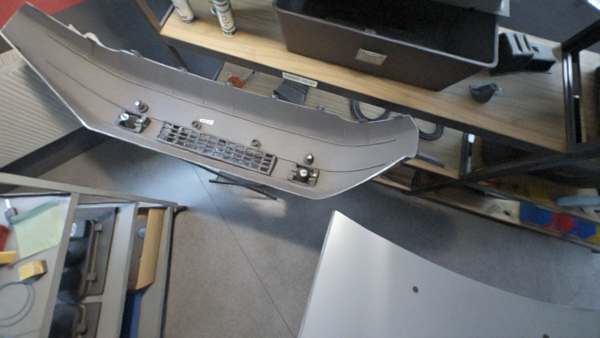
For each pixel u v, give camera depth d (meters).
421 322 0.904
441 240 1.953
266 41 0.927
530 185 1.376
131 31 1.430
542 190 1.370
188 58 1.846
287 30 0.791
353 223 1.051
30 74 1.200
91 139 1.948
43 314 0.795
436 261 1.902
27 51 0.930
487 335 0.897
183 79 1.114
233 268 1.815
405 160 0.796
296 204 1.982
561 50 1.000
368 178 0.879
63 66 1.034
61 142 1.798
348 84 0.887
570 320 0.940
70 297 1.119
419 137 1.446
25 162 1.757
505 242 1.974
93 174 1.972
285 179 1.113
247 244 1.870
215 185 1.995
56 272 0.844
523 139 0.855
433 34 0.972
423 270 0.959
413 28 0.957
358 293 0.960
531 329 0.914
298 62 0.905
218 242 1.864
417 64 0.768
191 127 1.199
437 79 0.815
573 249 1.984
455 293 0.935
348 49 0.796
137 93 1.206
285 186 1.045
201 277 1.786
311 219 1.951
